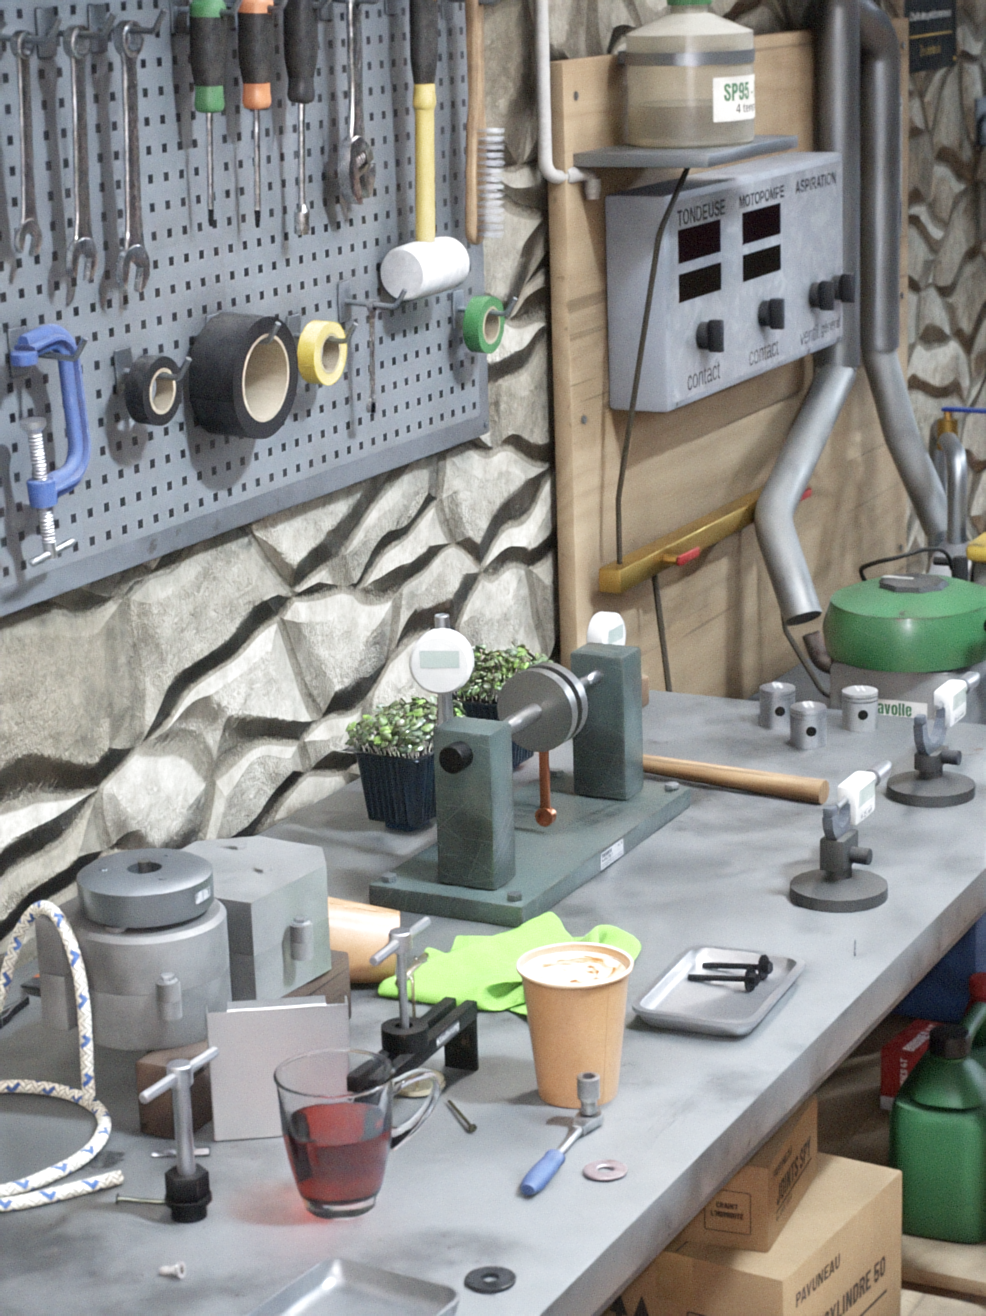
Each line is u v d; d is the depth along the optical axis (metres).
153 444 2.497
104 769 2.511
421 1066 2.173
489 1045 2.210
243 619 2.698
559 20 3.188
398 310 2.874
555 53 3.187
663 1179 1.963
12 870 2.400
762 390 3.761
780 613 3.777
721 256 3.386
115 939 2.050
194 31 2.444
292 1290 1.787
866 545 4.195
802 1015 2.248
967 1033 3.355
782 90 3.727
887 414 4.055
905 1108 3.368
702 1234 2.931
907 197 4.219
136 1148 2.043
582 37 3.246
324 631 2.839
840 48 3.774
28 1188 1.971
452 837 2.503
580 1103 2.084
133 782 2.554
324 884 2.199
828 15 3.768
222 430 2.549
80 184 2.312
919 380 4.452
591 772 2.749
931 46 4.355
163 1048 2.070
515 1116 2.076
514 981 2.286
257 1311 1.756
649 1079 2.134
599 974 2.083
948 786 2.772
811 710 2.957
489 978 2.290
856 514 4.142
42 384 2.341
